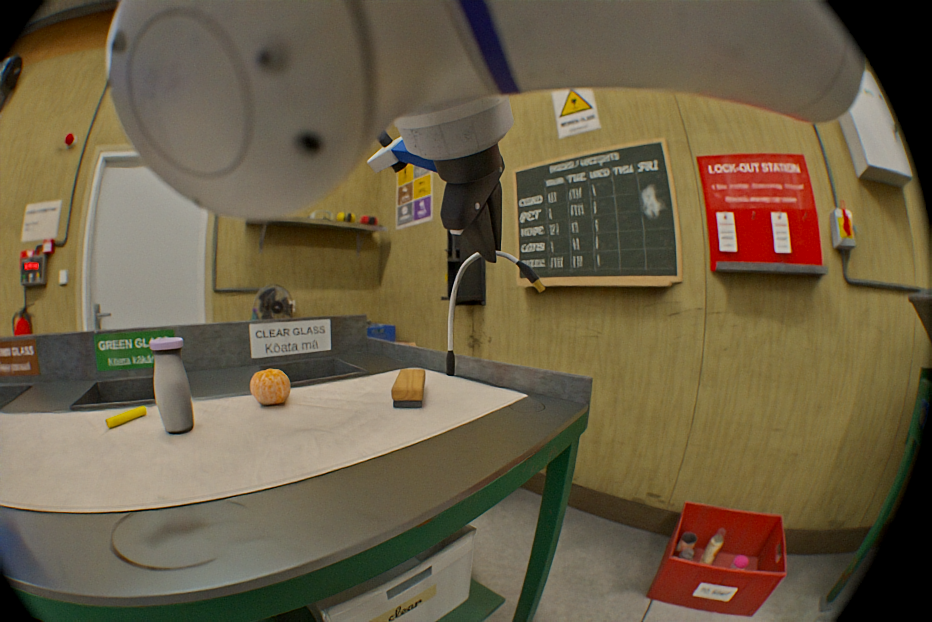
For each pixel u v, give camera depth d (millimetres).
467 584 572
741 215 707
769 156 553
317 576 159
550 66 62
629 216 1064
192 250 1563
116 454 206
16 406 154
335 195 2175
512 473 312
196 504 185
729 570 404
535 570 473
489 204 293
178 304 1523
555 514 452
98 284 1113
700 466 845
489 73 69
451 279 1672
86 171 890
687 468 888
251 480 241
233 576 123
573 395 481
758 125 555
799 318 554
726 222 747
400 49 52
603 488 1178
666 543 844
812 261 485
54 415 210
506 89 79
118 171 1102
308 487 249
